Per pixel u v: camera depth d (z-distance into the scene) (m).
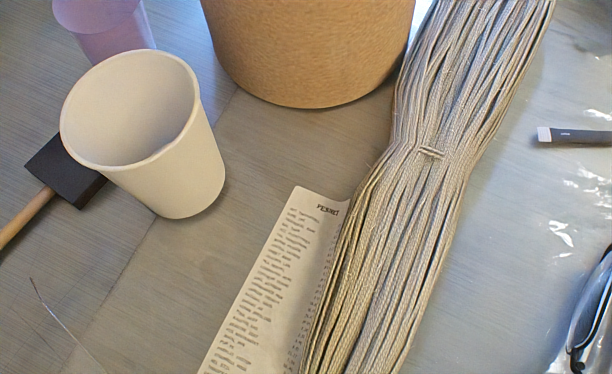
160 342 0.346
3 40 0.444
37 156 0.385
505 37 0.388
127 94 0.347
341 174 0.391
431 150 0.357
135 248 0.371
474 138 0.362
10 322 0.352
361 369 0.309
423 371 0.337
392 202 0.343
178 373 0.338
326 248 0.363
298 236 0.372
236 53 0.378
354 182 0.389
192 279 0.362
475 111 0.367
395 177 0.351
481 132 0.364
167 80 0.342
